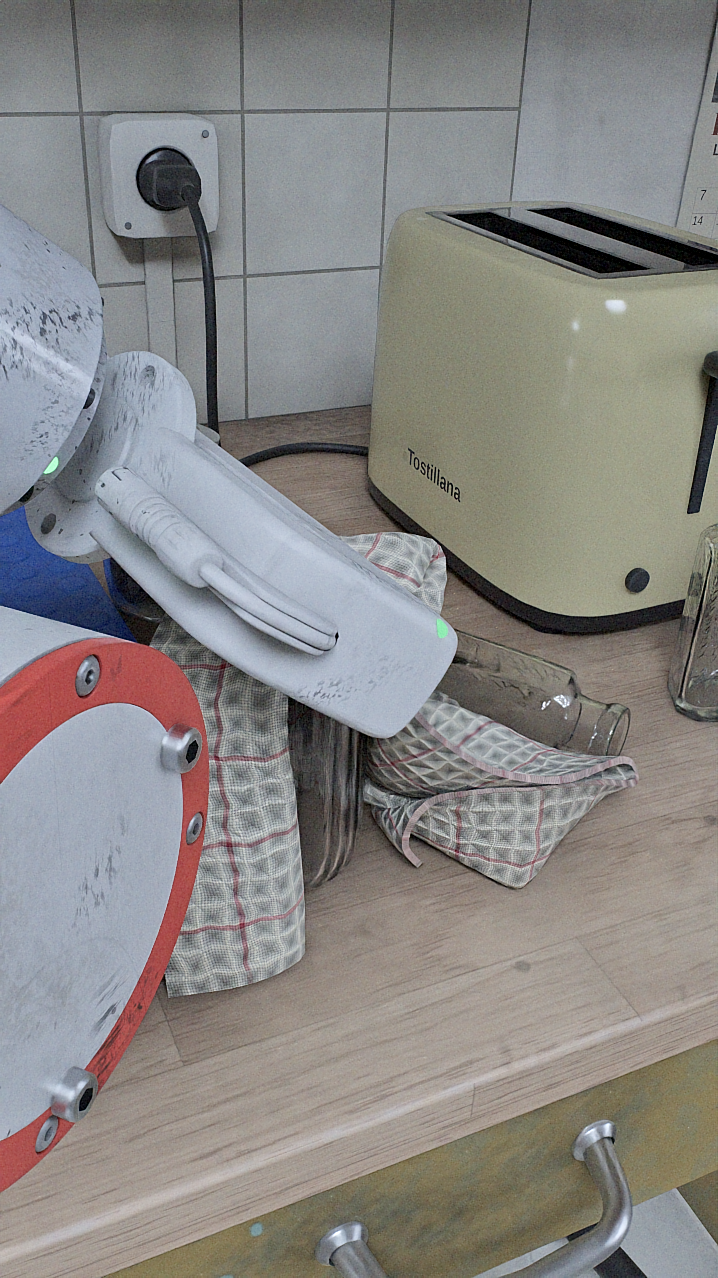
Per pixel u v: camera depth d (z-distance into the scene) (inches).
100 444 12.27
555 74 33.09
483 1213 17.53
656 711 21.33
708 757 20.13
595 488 21.66
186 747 6.73
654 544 22.69
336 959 15.75
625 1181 16.99
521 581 23.33
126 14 27.55
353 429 33.70
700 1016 15.55
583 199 35.46
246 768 14.28
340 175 31.63
